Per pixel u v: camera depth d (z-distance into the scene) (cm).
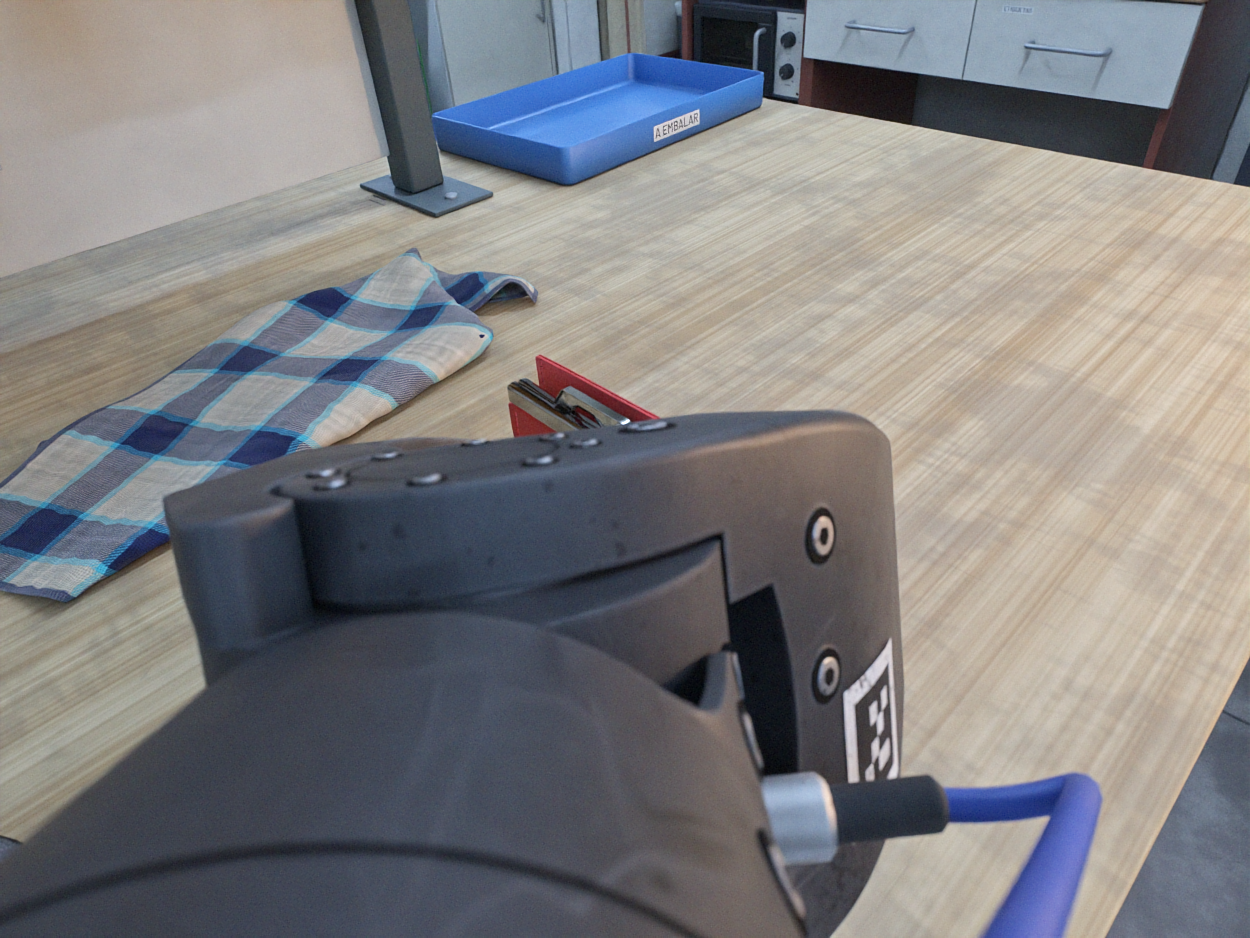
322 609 9.2
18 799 25.3
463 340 43.2
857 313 46.2
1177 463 34.7
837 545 12.4
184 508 9.0
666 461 9.6
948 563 30.9
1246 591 29.1
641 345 44.7
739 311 47.1
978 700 26.2
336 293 48.9
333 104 58.5
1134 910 106.1
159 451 38.6
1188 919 105.0
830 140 69.6
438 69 307.9
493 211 61.2
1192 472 34.2
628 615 8.4
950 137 68.6
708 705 8.0
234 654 8.3
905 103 233.8
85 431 39.7
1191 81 153.3
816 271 50.5
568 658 6.8
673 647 8.9
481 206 62.1
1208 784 118.8
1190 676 26.5
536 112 79.5
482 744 5.1
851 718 12.8
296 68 55.8
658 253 53.8
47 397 43.9
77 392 44.1
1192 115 163.4
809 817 10.4
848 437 12.6
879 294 47.8
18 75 45.7
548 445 11.1
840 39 187.0
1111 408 37.9
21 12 44.7
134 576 32.8
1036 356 41.7
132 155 51.1
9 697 28.4
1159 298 45.7
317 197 65.6
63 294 53.9
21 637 30.5
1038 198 57.5
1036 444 36.2
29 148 47.3
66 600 31.4
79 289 54.4
